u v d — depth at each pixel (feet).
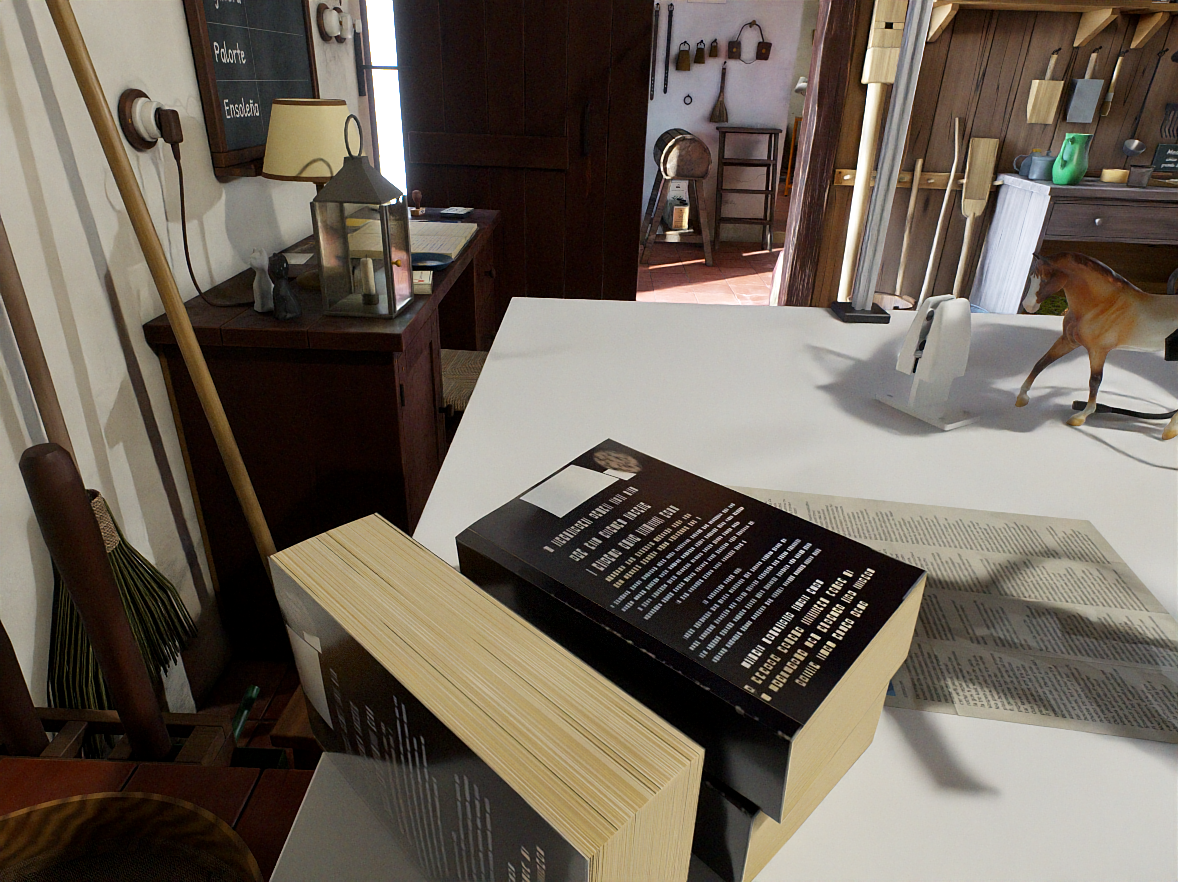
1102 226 10.232
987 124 11.194
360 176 4.196
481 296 7.545
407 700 0.749
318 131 4.522
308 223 6.574
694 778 0.688
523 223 8.745
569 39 7.854
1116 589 1.502
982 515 1.748
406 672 0.759
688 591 0.965
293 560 0.925
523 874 0.679
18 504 3.356
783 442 2.074
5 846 2.317
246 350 4.351
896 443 2.090
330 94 6.987
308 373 4.405
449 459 1.924
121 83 3.968
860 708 0.942
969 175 11.399
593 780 0.647
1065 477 1.935
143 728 2.989
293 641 0.975
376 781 0.908
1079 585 1.511
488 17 7.848
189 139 4.638
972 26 10.650
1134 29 10.561
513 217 8.728
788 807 0.836
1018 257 10.830
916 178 11.410
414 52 8.074
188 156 4.634
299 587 0.884
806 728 0.788
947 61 10.859
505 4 7.778
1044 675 1.275
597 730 0.697
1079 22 10.559
